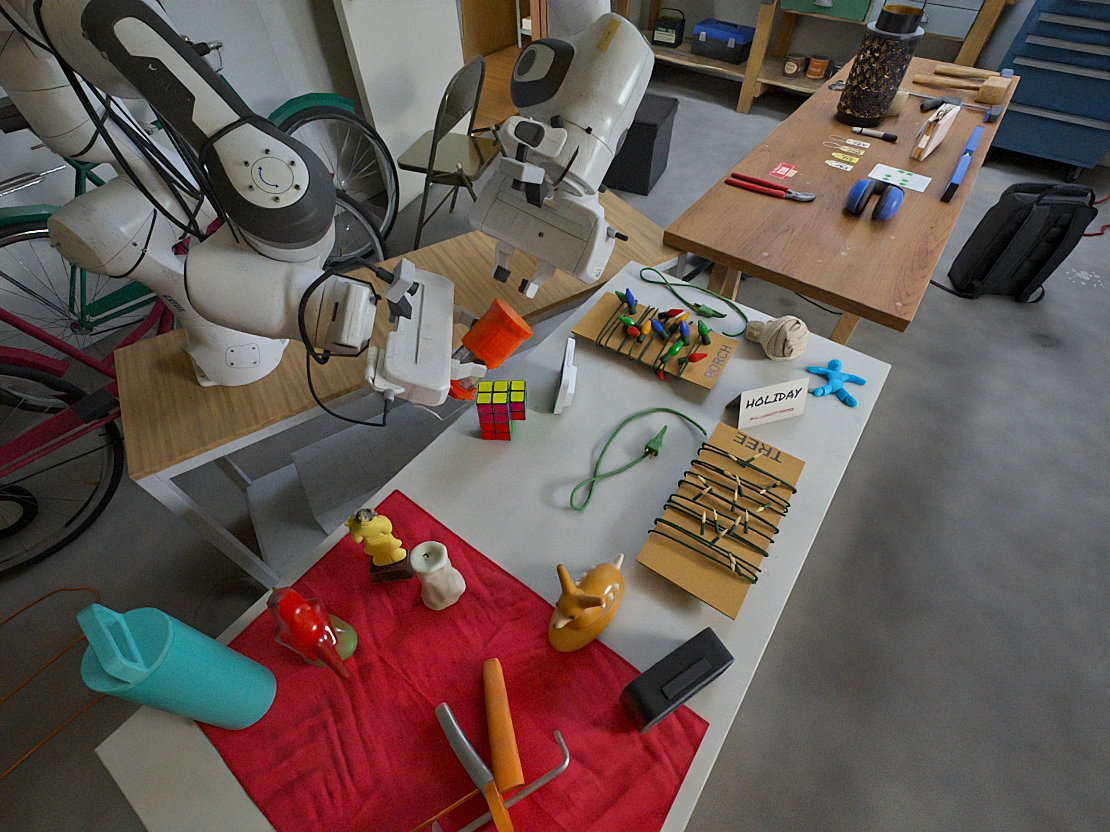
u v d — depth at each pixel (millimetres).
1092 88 2638
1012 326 2184
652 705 564
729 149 3247
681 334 997
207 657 513
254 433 978
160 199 785
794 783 1181
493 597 715
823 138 1652
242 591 1461
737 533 749
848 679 1319
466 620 695
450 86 1885
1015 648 1367
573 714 625
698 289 1155
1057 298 2304
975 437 1810
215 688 528
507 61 4281
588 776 586
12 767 1194
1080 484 1689
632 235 1376
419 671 655
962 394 1938
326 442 1485
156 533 1574
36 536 1567
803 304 2275
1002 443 1794
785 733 1243
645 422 913
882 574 1495
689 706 631
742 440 856
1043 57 2670
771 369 996
